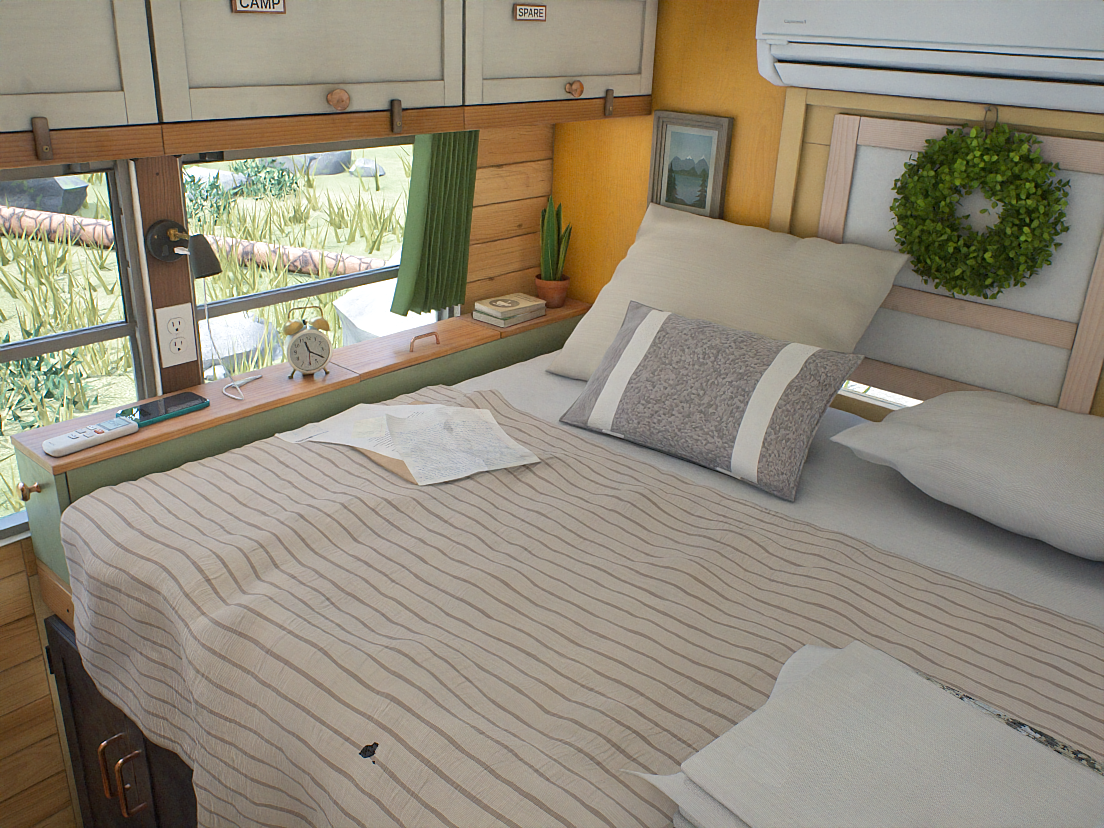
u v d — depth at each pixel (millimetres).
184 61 1390
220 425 1766
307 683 1129
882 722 964
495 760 1002
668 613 1279
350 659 1143
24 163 1268
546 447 1773
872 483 1705
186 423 1719
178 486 1602
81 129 1312
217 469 1660
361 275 2183
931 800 874
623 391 1823
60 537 1617
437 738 1030
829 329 1845
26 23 1231
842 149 1958
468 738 1028
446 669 1146
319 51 1559
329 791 1078
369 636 1207
